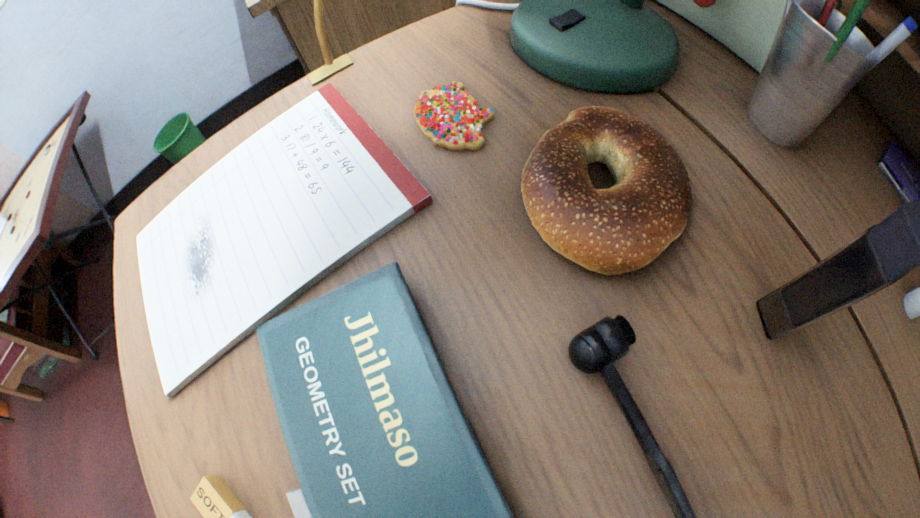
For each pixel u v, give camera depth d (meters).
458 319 0.177
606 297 0.171
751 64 0.224
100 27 0.726
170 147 1.126
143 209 0.250
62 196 1.050
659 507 0.126
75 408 0.950
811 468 0.112
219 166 0.240
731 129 0.203
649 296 0.168
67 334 1.075
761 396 0.136
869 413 0.111
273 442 0.161
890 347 0.121
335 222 0.201
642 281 0.172
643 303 0.167
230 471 0.156
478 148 0.217
